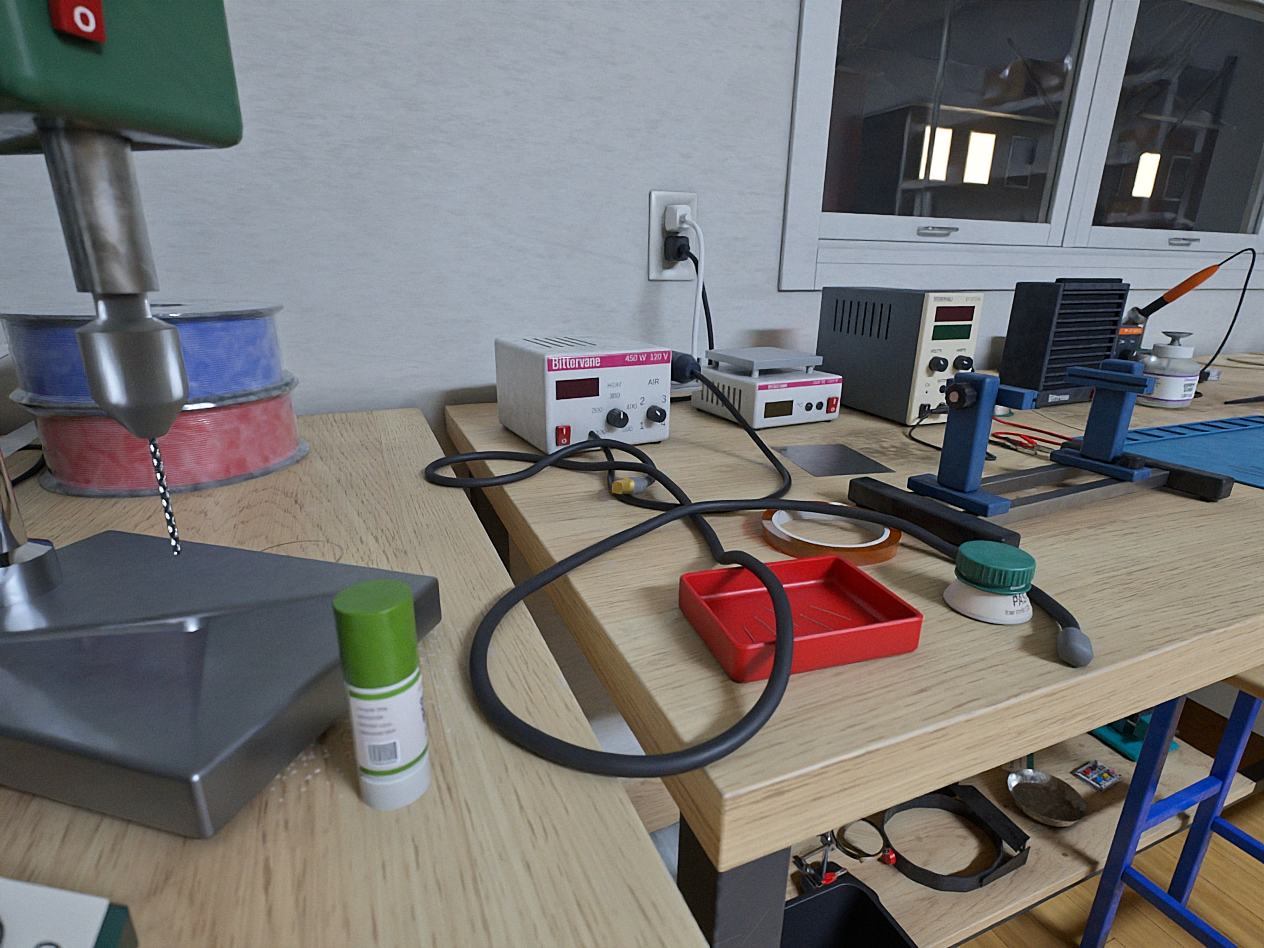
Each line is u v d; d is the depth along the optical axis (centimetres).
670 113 85.3
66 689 23.5
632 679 30.4
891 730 26.6
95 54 19.2
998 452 66.7
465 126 76.5
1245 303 147.4
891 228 124.3
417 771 22.6
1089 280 84.9
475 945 18.0
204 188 68.8
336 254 75.3
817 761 24.9
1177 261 132.6
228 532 44.6
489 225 80.7
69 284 66.8
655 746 28.7
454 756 24.9
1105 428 53.3
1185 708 155.0
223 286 71.9
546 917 18.8
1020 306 86.7
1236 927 103.5
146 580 31.5
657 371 64.7
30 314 46.6
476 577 38.8
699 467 60.3
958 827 101.4
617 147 84.0
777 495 51.8
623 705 32.0
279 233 72.5
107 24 19.4
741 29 85.7
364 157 73.5
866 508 50.8
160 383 23.9
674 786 27.2
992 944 100.4
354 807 22.5
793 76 90.4
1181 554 43.5
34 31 17.7
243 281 72.5
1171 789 109.4
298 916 18.7
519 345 64.9
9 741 21.5
